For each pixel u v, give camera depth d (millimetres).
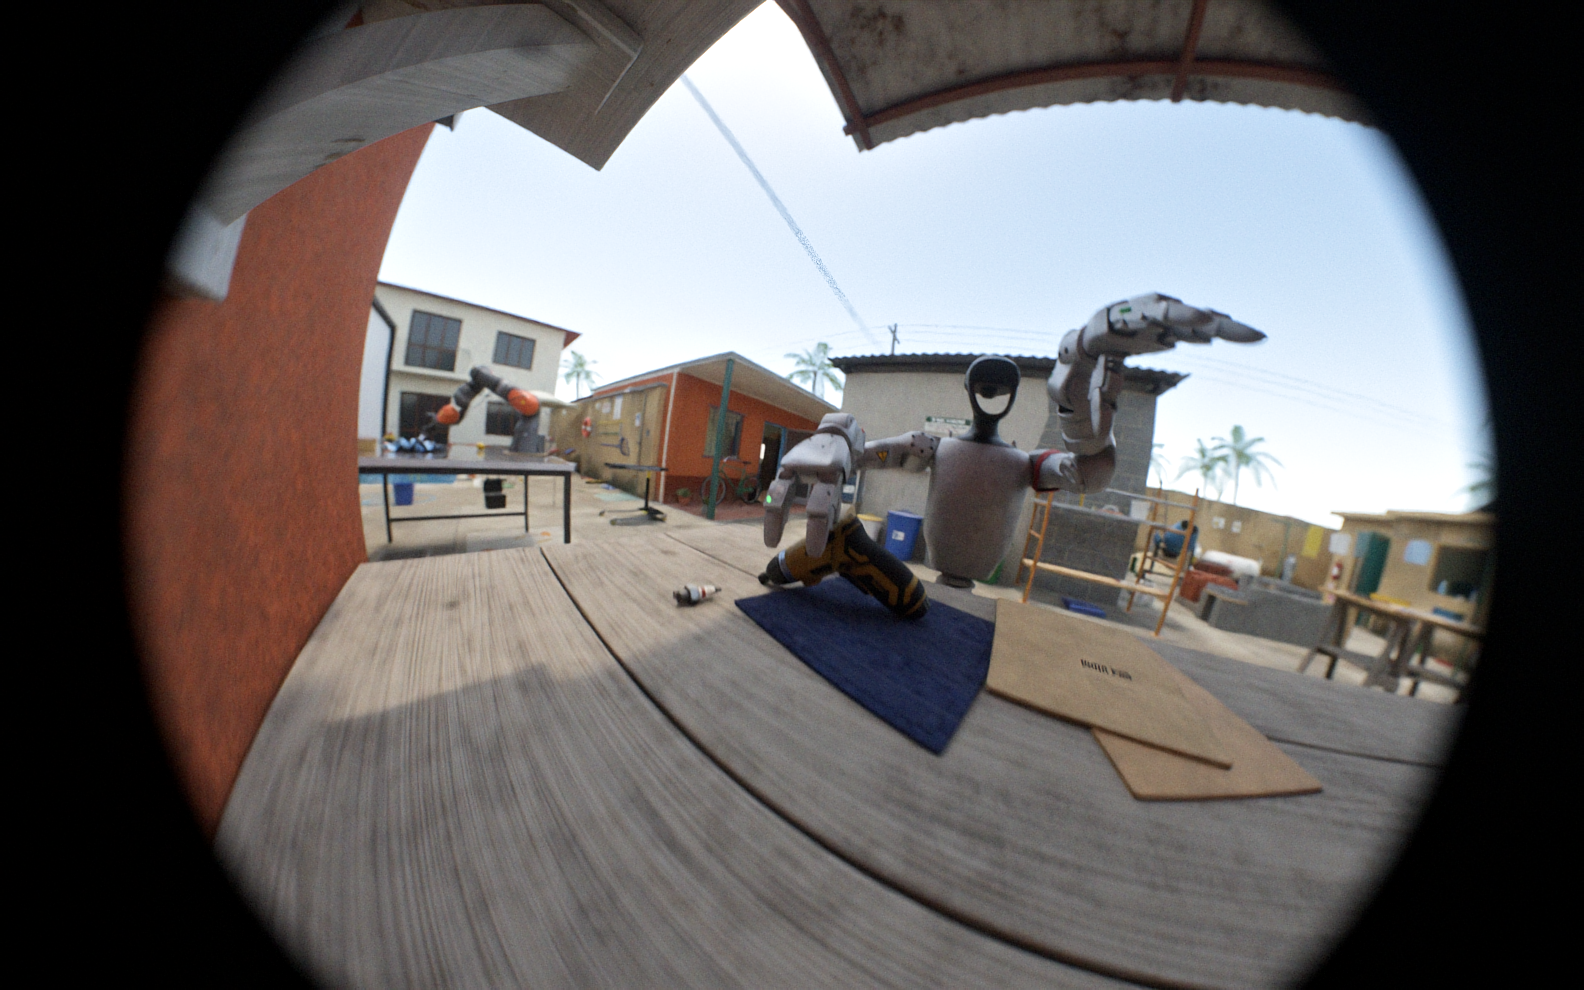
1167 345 174
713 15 62
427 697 98
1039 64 359
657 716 152
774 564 364
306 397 82
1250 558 3911
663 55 82
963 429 3589
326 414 110
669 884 68
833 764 139
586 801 90
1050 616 354
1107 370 239
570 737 118
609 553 391
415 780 59
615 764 113
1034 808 105
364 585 145
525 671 150
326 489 117
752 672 212
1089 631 306
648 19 59
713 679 196
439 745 79
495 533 2206
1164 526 2079
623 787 102
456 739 87
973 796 117
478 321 7182
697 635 247
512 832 64
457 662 131
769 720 167
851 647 259
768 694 191
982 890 70
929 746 151
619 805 93
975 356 3240
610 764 112
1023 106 503
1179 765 102
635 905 57
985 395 565
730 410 6085
